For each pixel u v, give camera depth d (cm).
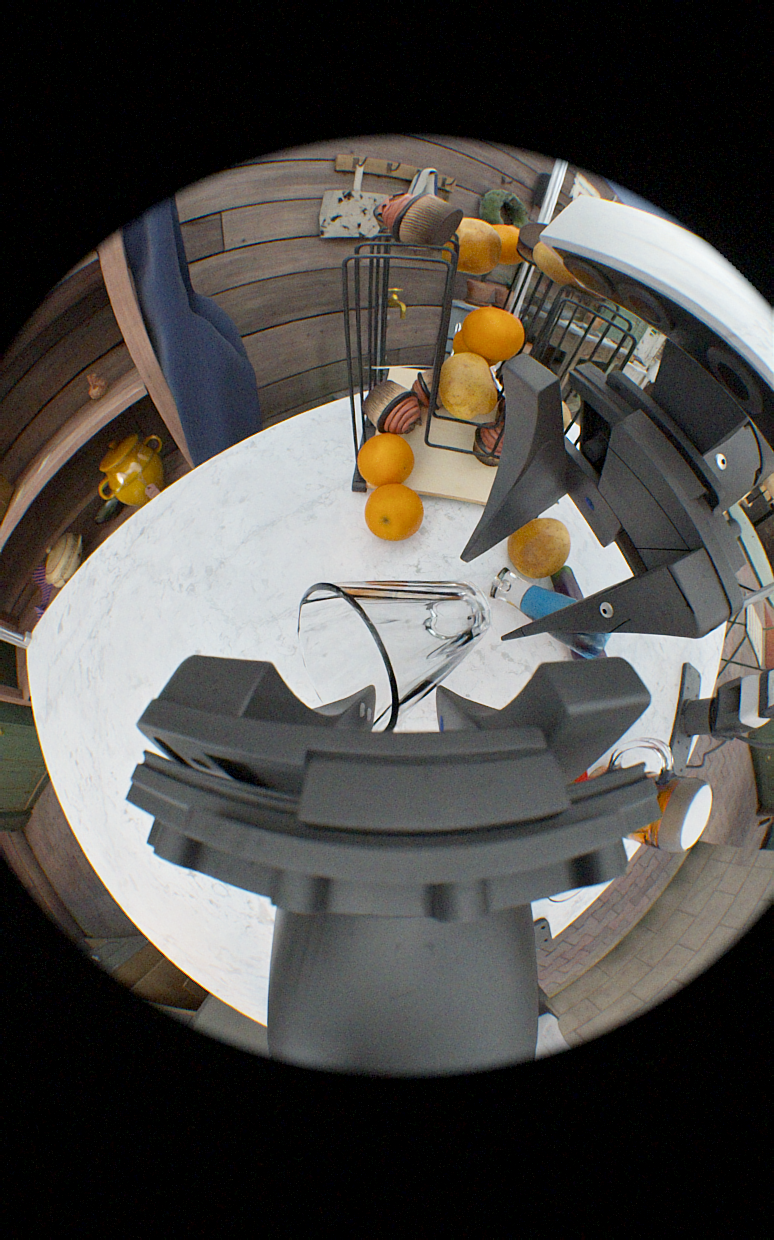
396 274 55.5
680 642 34.0
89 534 53.8
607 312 96.2
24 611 38.6
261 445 38.9
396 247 42.7
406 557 33.4
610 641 32.4
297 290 46.4
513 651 30.6
